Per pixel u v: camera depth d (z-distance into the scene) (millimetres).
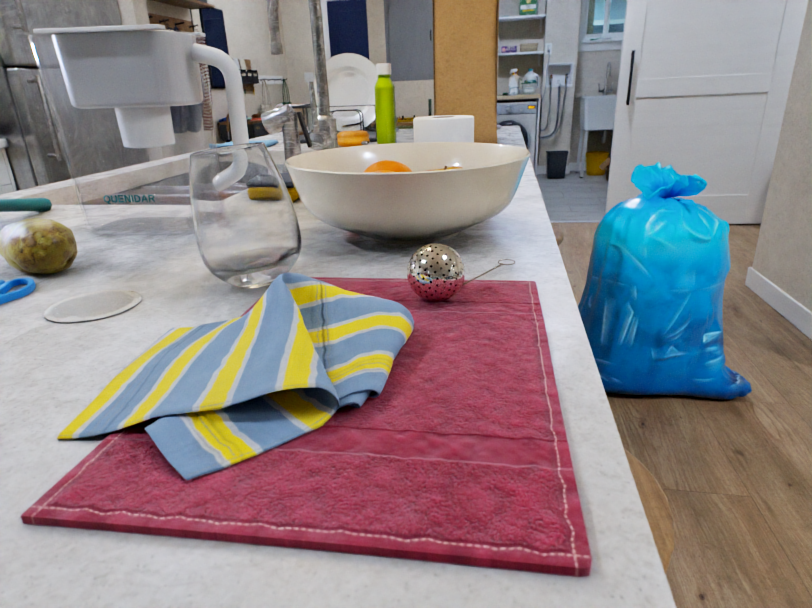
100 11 2718
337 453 250
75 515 220
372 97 1908
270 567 198
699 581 1261
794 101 2574
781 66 3732
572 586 186
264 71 6358
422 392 297
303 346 296
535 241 582
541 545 197
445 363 327
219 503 223
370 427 268
